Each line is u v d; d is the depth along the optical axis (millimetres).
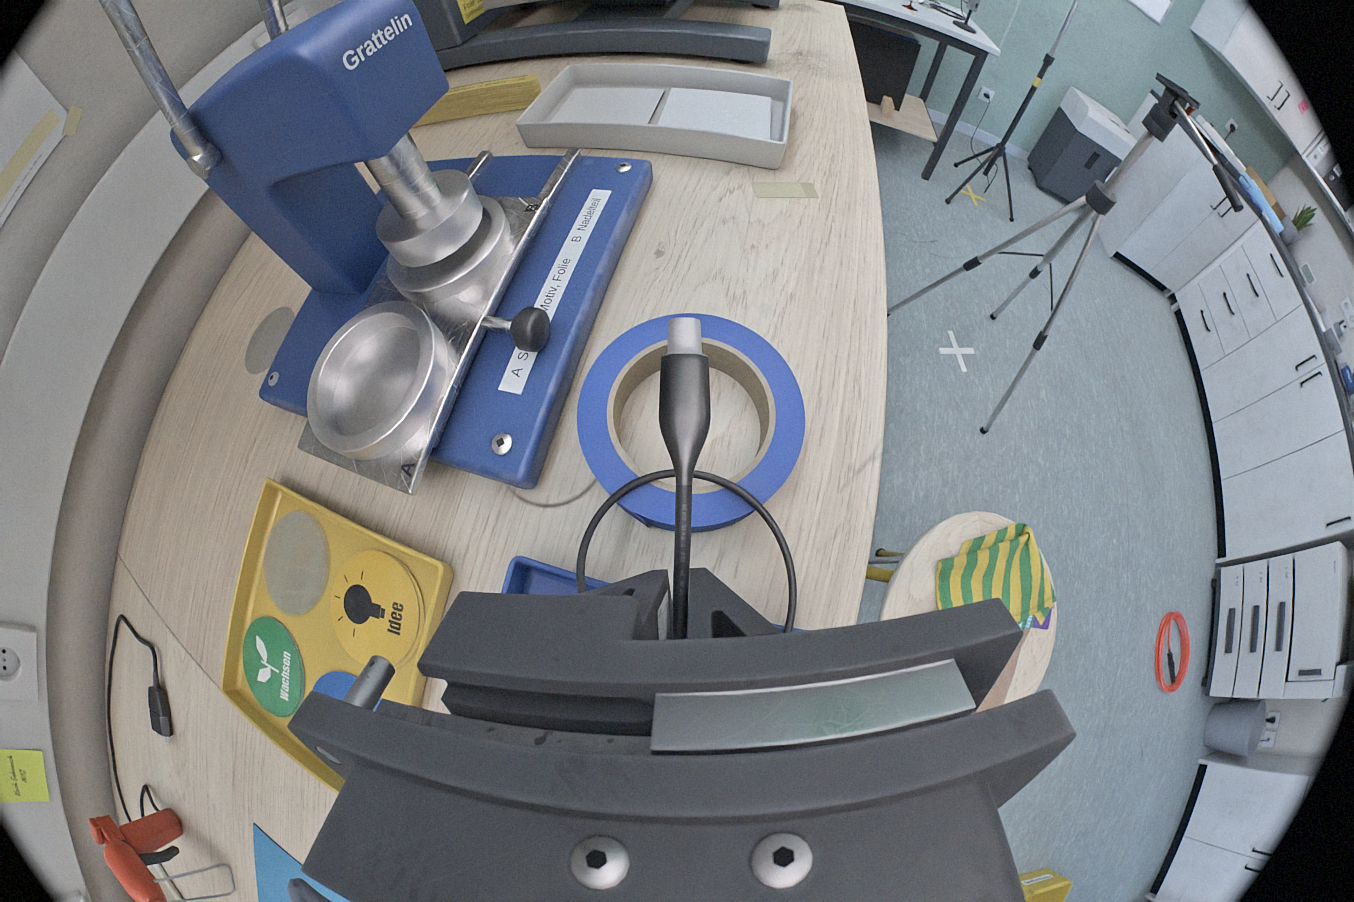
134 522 243
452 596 209
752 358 211
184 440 264
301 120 106
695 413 97
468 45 371
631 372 220
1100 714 750
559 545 215
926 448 1110
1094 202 497
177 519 238
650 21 344
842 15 434
